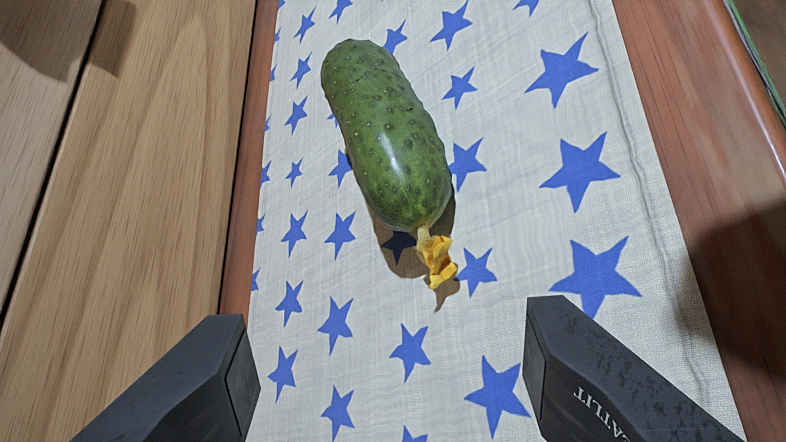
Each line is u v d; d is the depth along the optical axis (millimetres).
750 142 163
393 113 243
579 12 228
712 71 178
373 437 244
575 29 227
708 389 150
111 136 399
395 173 226
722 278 157
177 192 421
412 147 232
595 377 99
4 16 375
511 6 262
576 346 107
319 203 345
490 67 260
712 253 161
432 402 224
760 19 947
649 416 90
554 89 226
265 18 542
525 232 214
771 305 146
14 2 383
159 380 106
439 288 241
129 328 358
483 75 262
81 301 343
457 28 290
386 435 238
